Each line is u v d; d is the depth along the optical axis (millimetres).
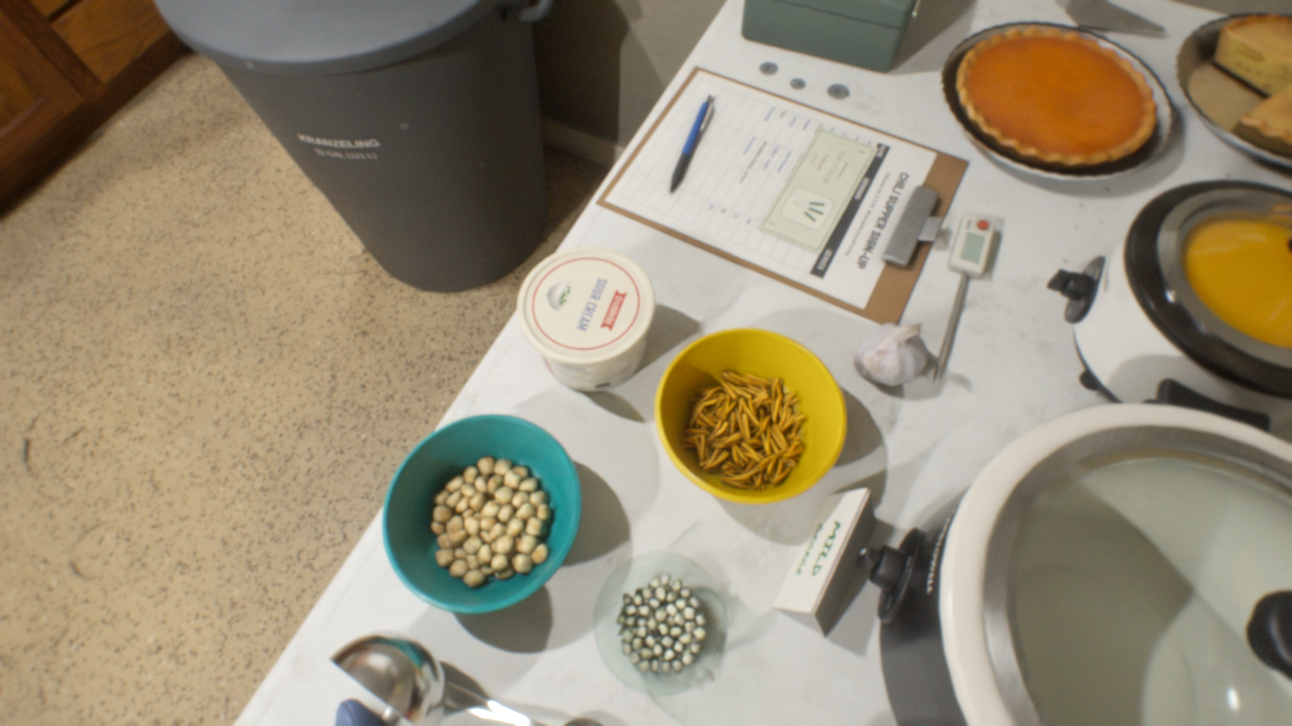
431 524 567
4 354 1534
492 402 631
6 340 1551
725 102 793
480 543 552
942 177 731
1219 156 734
